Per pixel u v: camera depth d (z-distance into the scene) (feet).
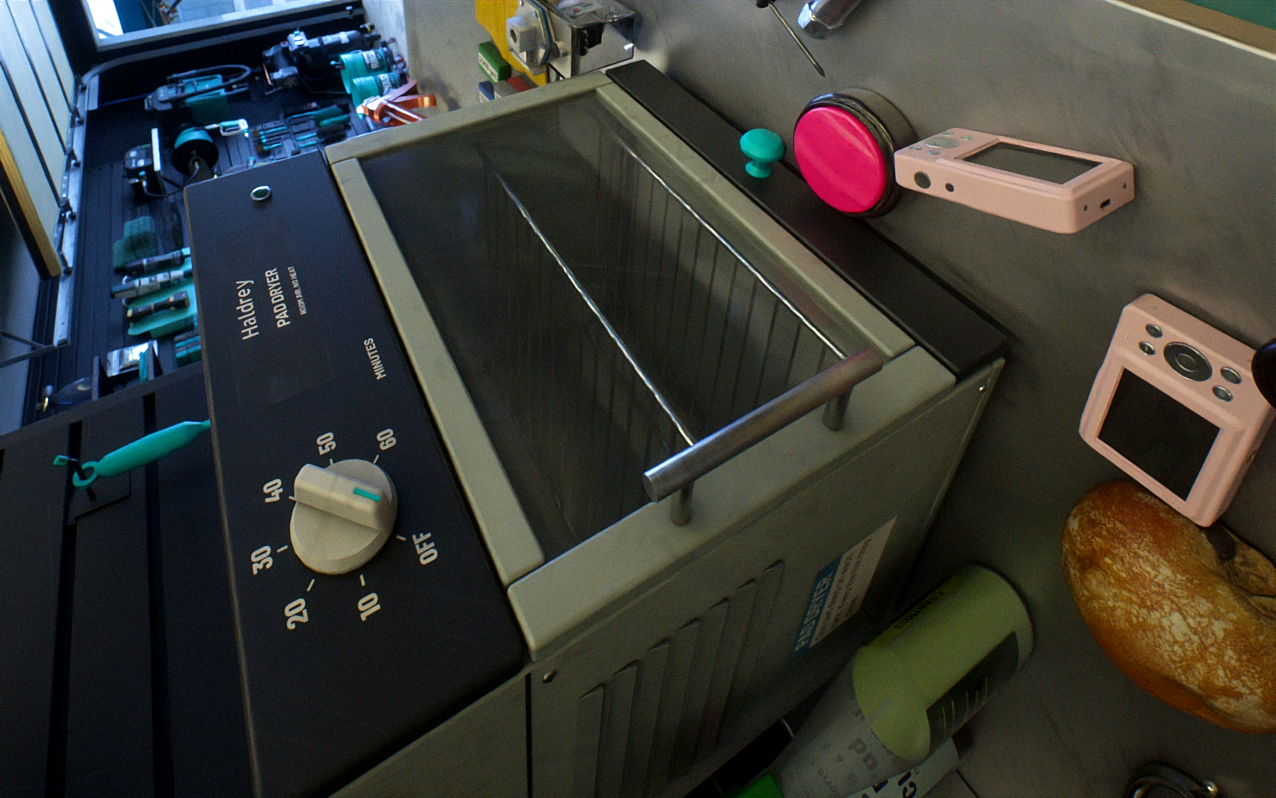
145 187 15.463
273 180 1.805
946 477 1.561
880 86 1.584
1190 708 1.122
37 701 1.990
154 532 2.416
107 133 18.191
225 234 1.634
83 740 1.919
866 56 1.600
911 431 1.311
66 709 2.010
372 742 0.871
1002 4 1.302
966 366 1.333
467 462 1.173
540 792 1.191
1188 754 1.294
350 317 1.430
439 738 0.931
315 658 0.943
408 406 1.260
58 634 2.136
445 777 0.990
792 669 1.623
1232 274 1.079
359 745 0.868
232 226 1.659
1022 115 1.314
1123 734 1.399
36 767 1.872
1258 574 1.098
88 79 17.808
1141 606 1.120
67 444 2.640
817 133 1.631
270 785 0.837
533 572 1.033
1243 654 1.044
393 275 1.527
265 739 0.873
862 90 1.610
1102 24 1.164
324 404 1.264
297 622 0.979
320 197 1.748
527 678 0.977
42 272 11.906
